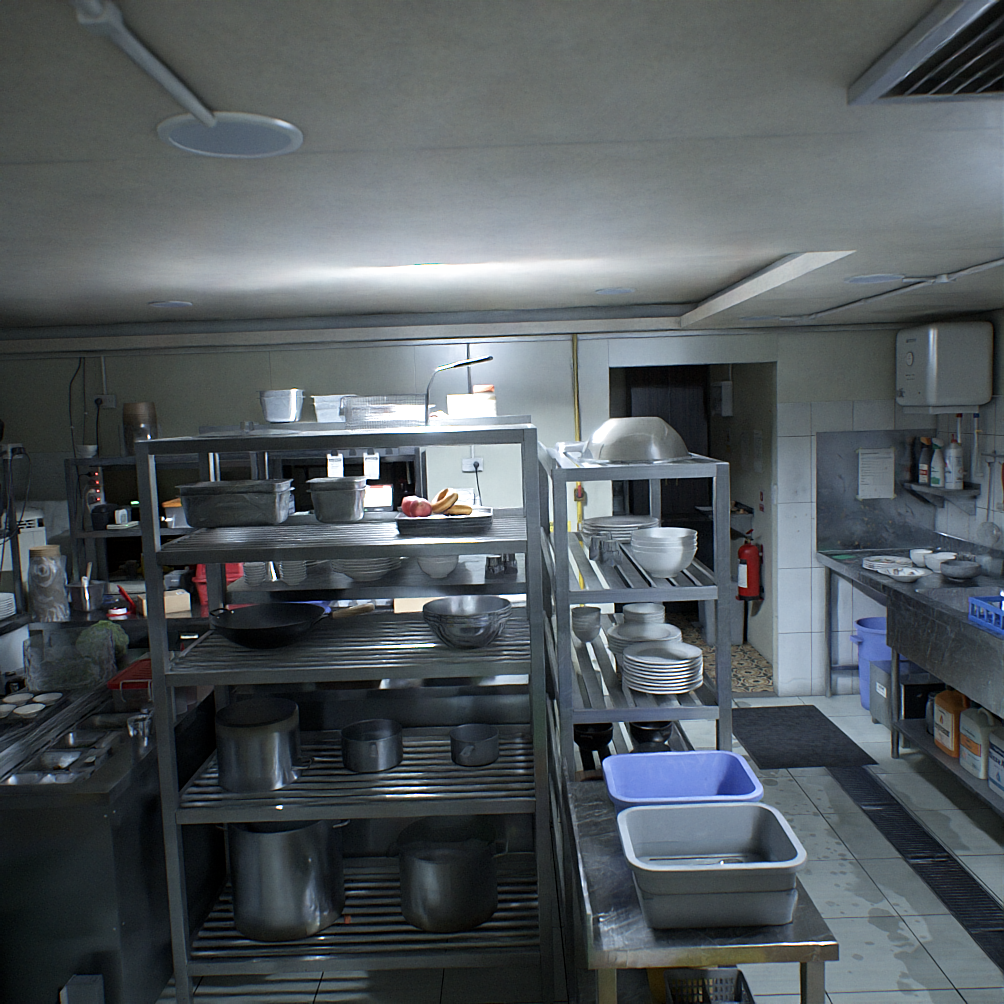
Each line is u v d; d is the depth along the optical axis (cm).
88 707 326.3
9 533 457.2
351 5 90.0
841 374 535.0
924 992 277.7
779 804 408.6
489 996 282.9
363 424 283.7
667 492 788.2
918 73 115.0
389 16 92.9
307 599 321.0
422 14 92.7
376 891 309.8
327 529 297.5
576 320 529.4
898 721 452.2
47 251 215.3
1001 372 465.6
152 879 269.5
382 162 147.7
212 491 264.3
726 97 121.6
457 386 535.6
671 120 130.8
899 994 277.1
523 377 535.0
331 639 296.1
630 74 111.8
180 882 269.6
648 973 250.8
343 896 297.9
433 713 323.9
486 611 291.6
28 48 97.7
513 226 204.6
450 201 177.5
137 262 234.9
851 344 533.2
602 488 541.5
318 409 364.0
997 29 101.7
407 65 106.3
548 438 538.6
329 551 259.6
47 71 104.3
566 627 263.7
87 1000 238.9
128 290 392.4
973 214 209.4
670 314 529.0
